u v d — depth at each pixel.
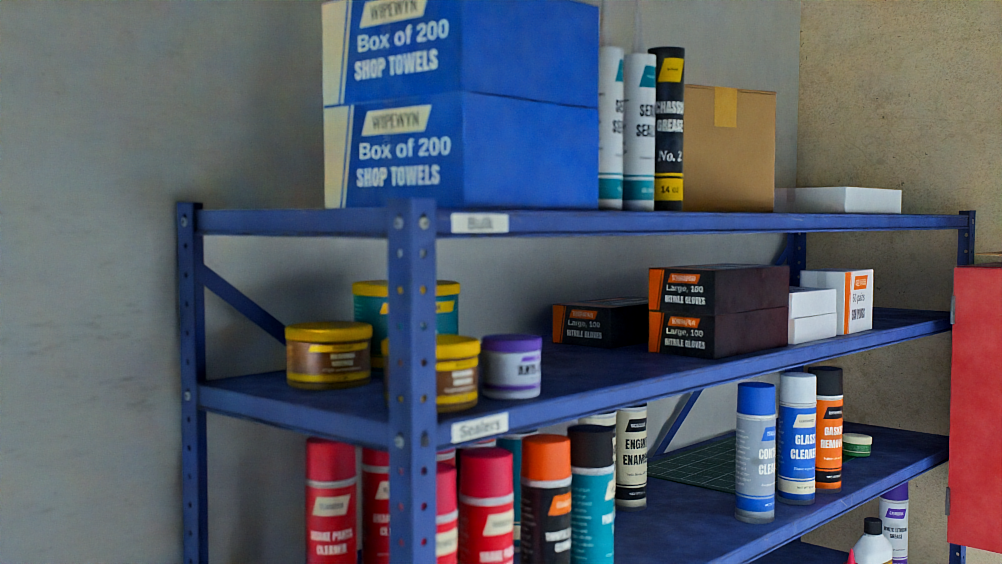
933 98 2.467
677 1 2.236
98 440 1.281
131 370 1.310
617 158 1.337
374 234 1.071
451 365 1.124
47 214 1.221
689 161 1.615
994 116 2.378
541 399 1.215
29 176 1.203
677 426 2.273
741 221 1.553
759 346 1.666
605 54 1.322
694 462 2.134
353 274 1.578
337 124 1.255
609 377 1.386
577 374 1.413
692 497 1.876
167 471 1.355
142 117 1.305
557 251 1.959
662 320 1.625
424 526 1.063
